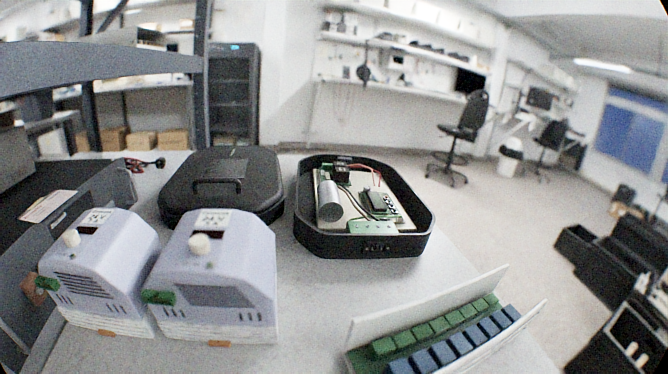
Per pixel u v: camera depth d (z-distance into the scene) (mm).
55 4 1415
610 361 393
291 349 211
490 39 2664
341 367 198
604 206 2524
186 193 386
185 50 2306
